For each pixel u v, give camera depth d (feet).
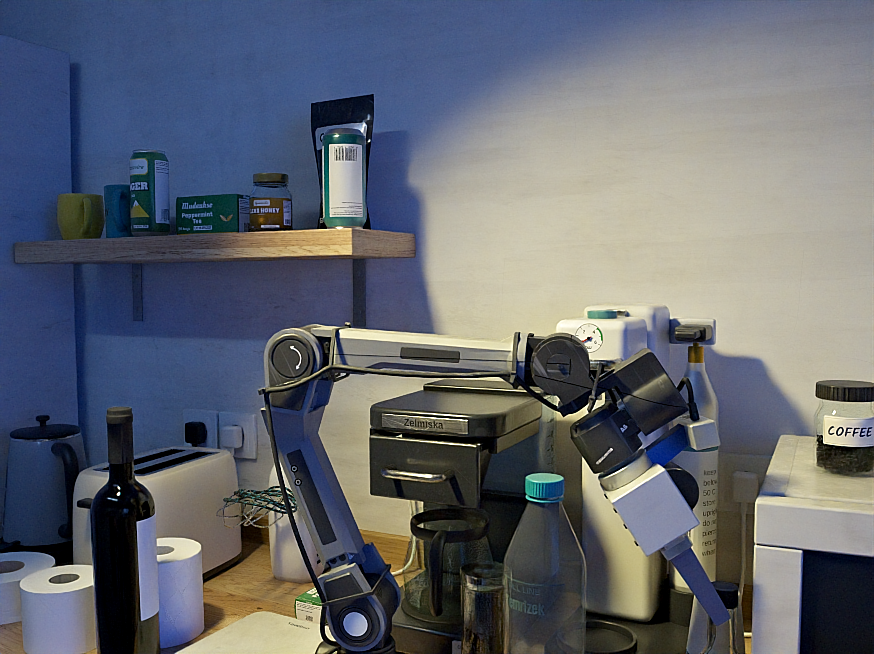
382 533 4.659
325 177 4.053
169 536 4.058
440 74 4.392
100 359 5.623
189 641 3.595
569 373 2.675
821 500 2.569
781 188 3.678
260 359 5.013
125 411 3.239
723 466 3.817
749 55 3.708
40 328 5.316
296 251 4.054
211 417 5.165
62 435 4.643
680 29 3.836
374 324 4.647
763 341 3.744
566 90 4.094
